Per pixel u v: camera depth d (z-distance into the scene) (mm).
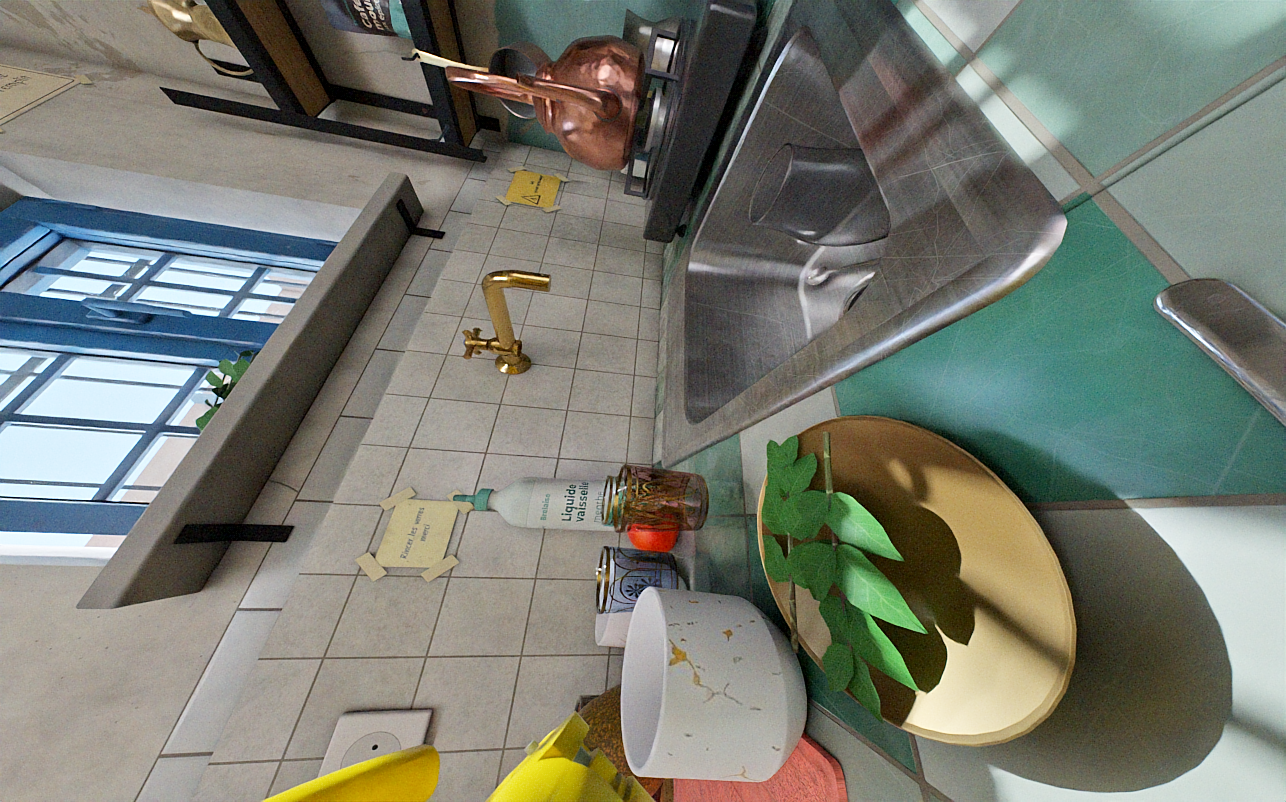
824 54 225
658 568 249
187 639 368
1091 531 80
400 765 64
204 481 370
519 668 397
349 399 512
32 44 715
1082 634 79
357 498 445
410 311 599
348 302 538
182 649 364
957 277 117
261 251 666
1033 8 110
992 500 89
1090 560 79
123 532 458
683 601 172
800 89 319
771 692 140
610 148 494
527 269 674
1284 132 64
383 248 600
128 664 352
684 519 212
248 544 414
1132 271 80
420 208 694
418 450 486
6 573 366
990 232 108
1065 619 72
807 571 141
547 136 843
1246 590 61
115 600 313
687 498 213
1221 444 65
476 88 511
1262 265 64
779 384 215
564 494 398
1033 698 75
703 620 160
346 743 340
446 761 353
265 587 398
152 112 703
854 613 117
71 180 651
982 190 112
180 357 573
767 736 133
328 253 691
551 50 688
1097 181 88
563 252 713
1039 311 96
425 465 478
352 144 766
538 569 445
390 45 692
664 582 243
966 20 132
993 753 90
